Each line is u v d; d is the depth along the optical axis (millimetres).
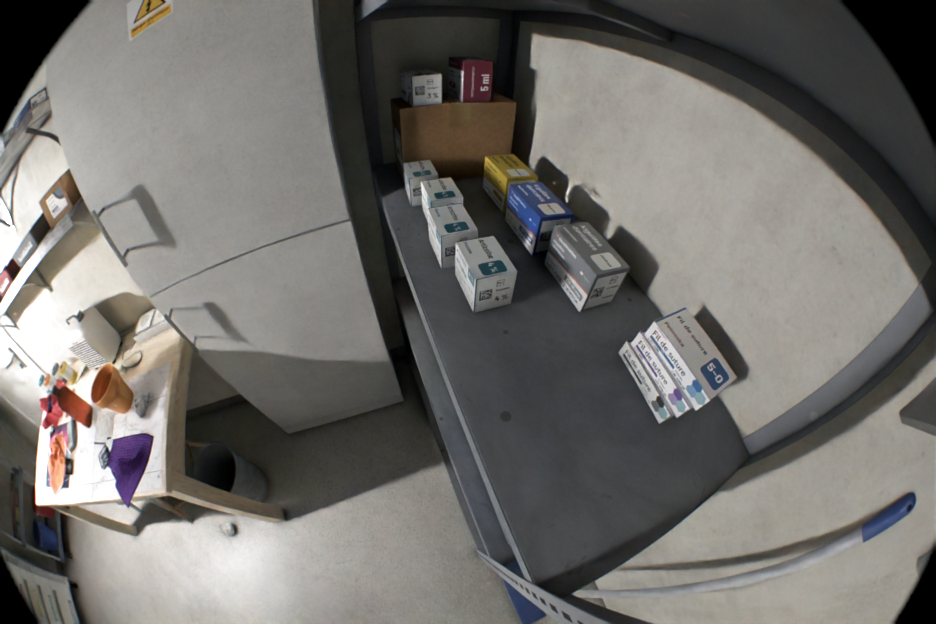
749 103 198
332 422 1394
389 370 1220
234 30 227
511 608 968
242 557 978
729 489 396
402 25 482
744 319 337
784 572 201
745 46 112
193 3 128
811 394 236
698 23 127
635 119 393
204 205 462
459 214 510
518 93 661
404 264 556
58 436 421
